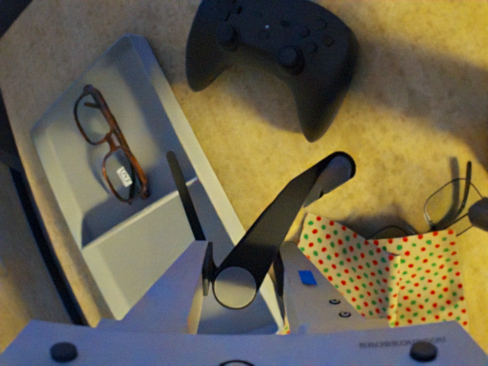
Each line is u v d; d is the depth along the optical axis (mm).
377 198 355
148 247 457
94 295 512
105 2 440
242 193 405
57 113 477
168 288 133
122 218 466
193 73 369
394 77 335
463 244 329
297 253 170
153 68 405
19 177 1873
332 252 373
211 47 349
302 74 321
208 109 406
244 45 333
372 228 360
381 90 341
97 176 473
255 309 415
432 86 323
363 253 348
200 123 412
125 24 432
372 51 338
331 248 373
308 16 314
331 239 372
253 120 390
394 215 351
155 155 435
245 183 402
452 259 326
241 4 332
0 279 1511
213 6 341
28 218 1834
